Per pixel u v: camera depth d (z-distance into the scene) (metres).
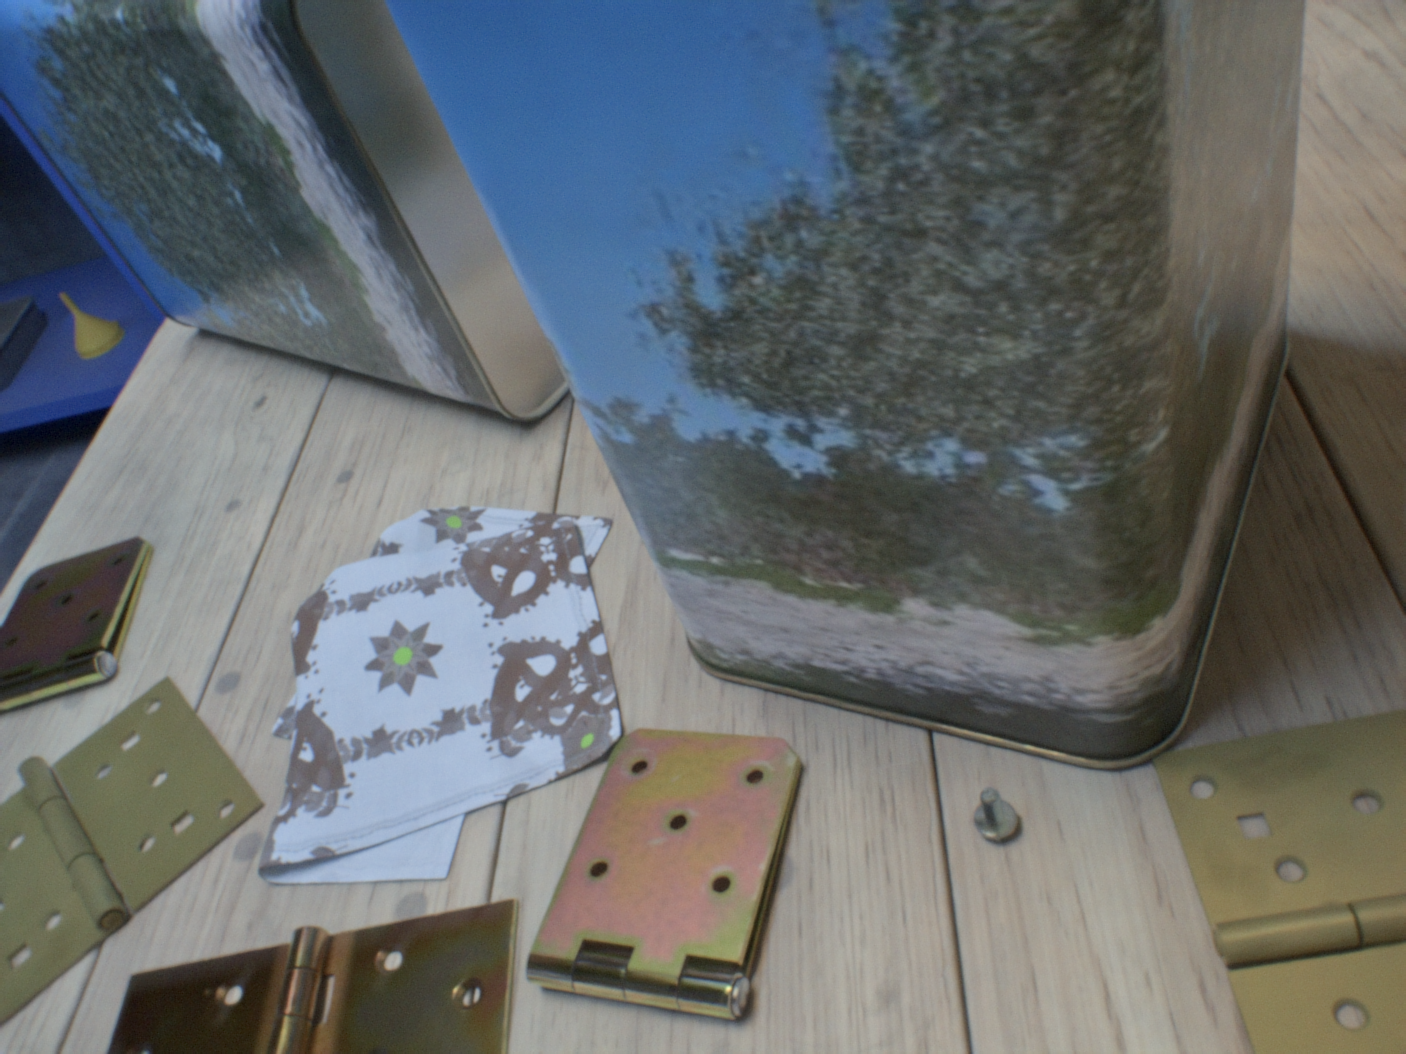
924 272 0.244
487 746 0.423
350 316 0.555
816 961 0.337
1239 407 0.360
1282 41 0.326
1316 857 0.315
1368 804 0.323
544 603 0.461
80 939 0.414
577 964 0.343
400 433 0.580
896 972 0.328
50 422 2.633
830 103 0.225
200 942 0.402
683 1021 0.335
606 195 0.269
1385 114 0.533
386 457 0.570
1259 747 0.340
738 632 0.389
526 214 0.286
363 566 0.486
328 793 0.423
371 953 0.377
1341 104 0.548
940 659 0.347
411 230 0.474
